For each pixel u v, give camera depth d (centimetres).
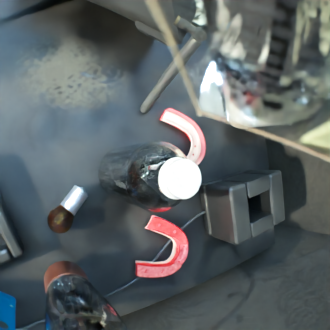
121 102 25.6
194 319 26.2
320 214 38.6
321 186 37.7
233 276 33.7
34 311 21.7
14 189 21.3
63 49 22.7
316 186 38.6
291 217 44.5
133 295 26.5
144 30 20.1
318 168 37.7
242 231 25.7
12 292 20.8
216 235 28.3
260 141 34.1
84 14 23.4
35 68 21.7
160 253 27.5
